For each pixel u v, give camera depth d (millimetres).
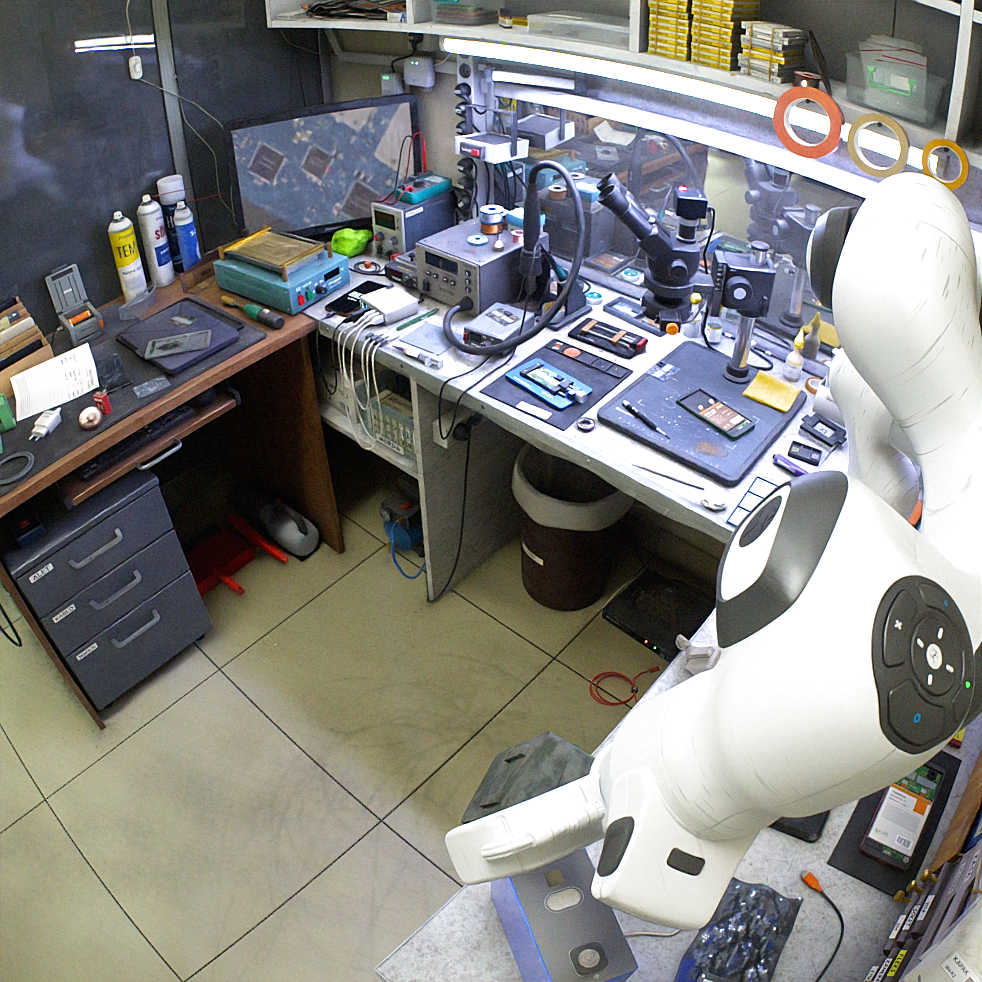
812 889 733
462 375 1500
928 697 242
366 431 1764
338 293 1784
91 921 1332
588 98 1508
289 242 1781
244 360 1593
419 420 1649
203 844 1513
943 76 980
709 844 331
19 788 1572
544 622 1993
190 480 2345
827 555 314
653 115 1426
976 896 517
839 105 970
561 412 1410
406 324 1648
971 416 407
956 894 561
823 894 721
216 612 2027
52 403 1491
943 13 907
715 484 1261
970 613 327
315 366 1932
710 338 1573
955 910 533
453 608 2036
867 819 789
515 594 2066
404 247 1840
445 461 1791
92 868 1437
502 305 1622
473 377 1504
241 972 1284
